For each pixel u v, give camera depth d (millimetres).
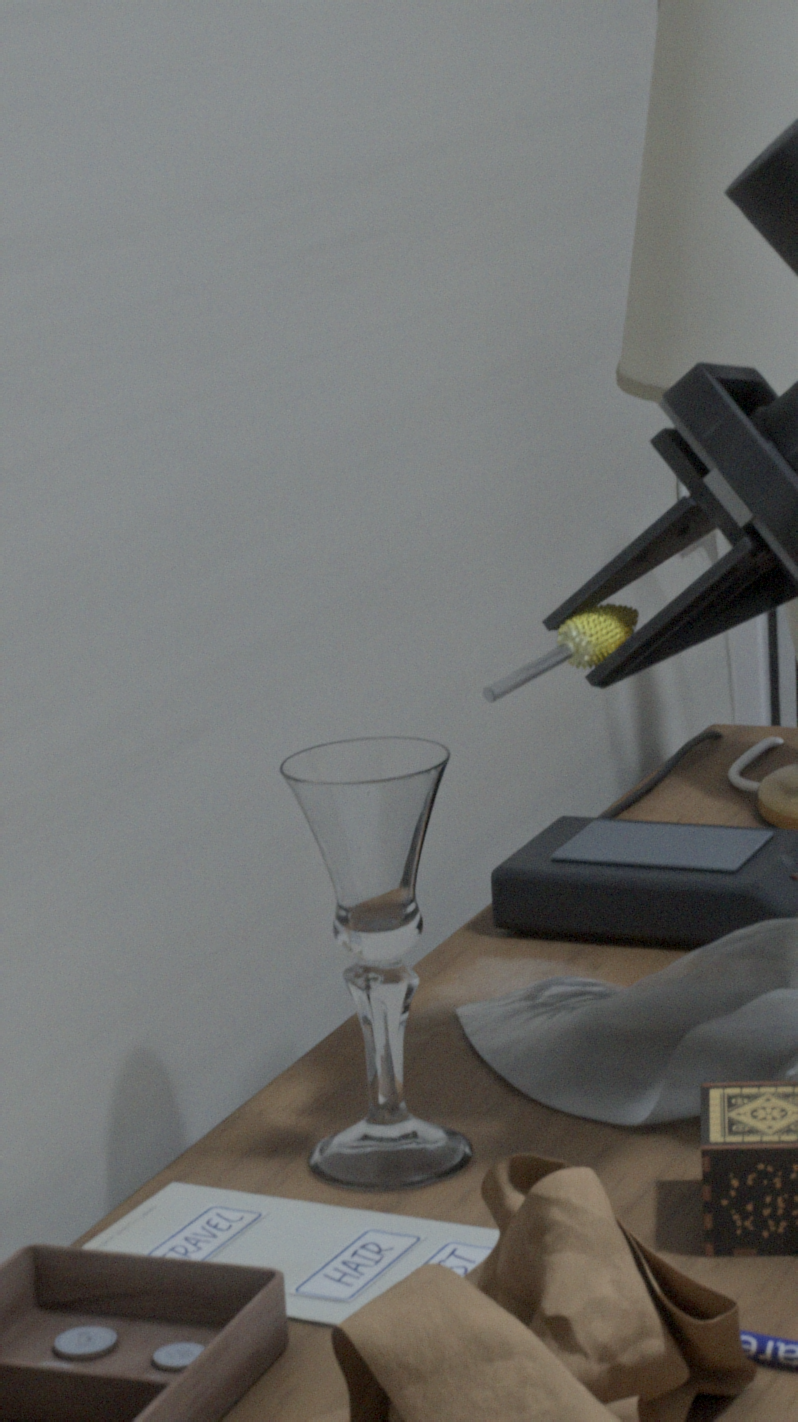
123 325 1276
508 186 1636
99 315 1258
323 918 1472
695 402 1189
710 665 1966
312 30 1420
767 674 2015
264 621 1403
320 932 1470
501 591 1652
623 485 1811
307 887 1455
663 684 1888
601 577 1205
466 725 1617
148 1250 1195
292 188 1409
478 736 1632
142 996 1316
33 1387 1060
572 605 1211
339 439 1465
